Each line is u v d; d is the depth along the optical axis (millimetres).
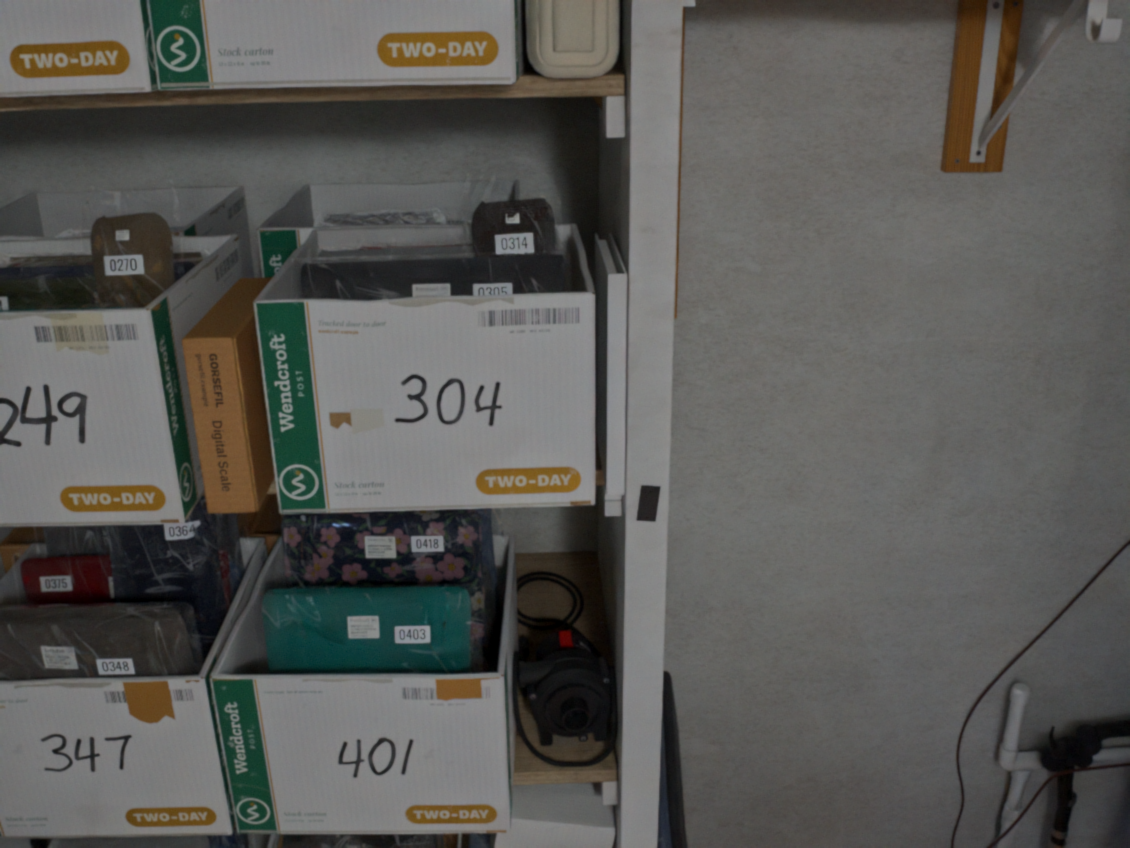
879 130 1545
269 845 1431
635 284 1017
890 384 1699
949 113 1527
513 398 1003
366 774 1154
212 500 1034
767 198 1577
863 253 1615
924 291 1642
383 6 874
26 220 1486
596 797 1384
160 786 1155
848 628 1873
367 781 1157
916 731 1968
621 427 1042
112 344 949
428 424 1008
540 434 1018
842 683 1918
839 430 1726
